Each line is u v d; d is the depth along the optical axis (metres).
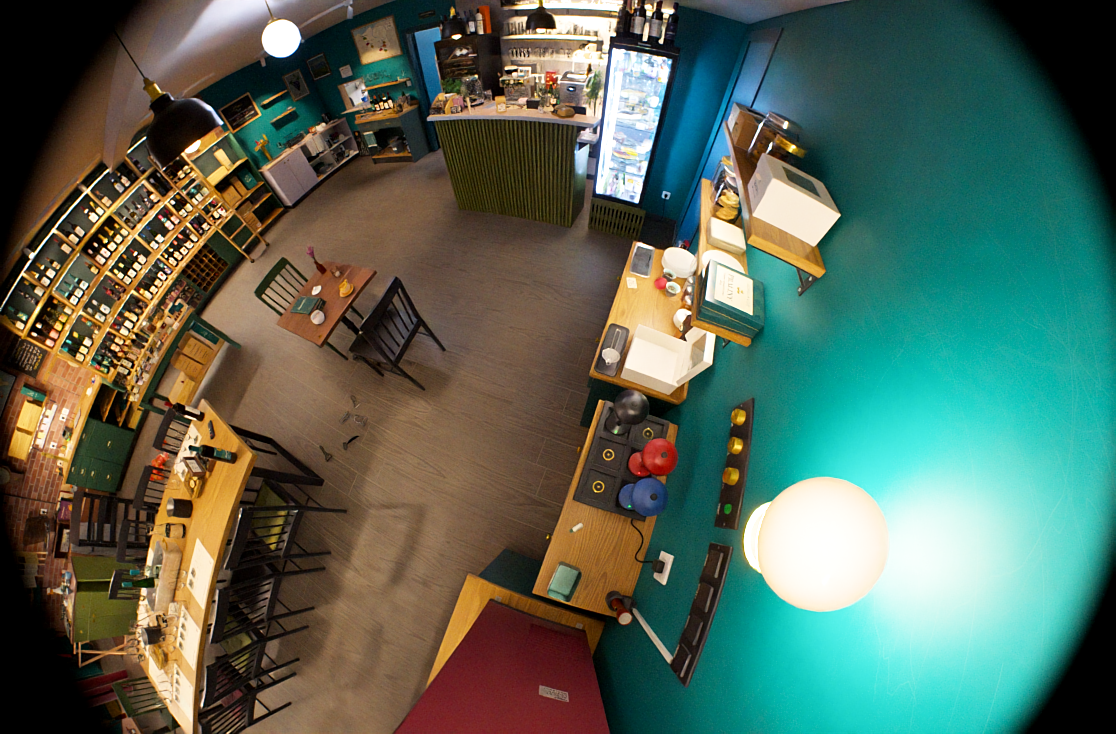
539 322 2.288
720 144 1.434
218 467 0.960
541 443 1.896
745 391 0.609
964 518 0.095
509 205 2.731
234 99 1.488
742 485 0.484
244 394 1.912
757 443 0.494
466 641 0.559
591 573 0.813
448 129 1.995
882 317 0.247
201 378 1.721
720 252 0.770
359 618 1.311
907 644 0.090
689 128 1.890
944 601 0.081
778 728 0.143
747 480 0.483
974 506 0.089
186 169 1.294
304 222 3.050
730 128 0.678
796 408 0.405
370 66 2.330
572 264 2.573
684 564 0.579
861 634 0.138
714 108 1.636
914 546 0.133
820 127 0.380
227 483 0.935
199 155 1.501
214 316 2.329
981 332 0.108
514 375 2.091
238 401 1.877
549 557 0.831
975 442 0.104
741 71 1.069
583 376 2.105
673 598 0.547
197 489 0.847
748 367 0.626
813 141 0.416
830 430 0.311
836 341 0.338
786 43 0.478
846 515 0.135
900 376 0.208
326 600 1.325
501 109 1.769
